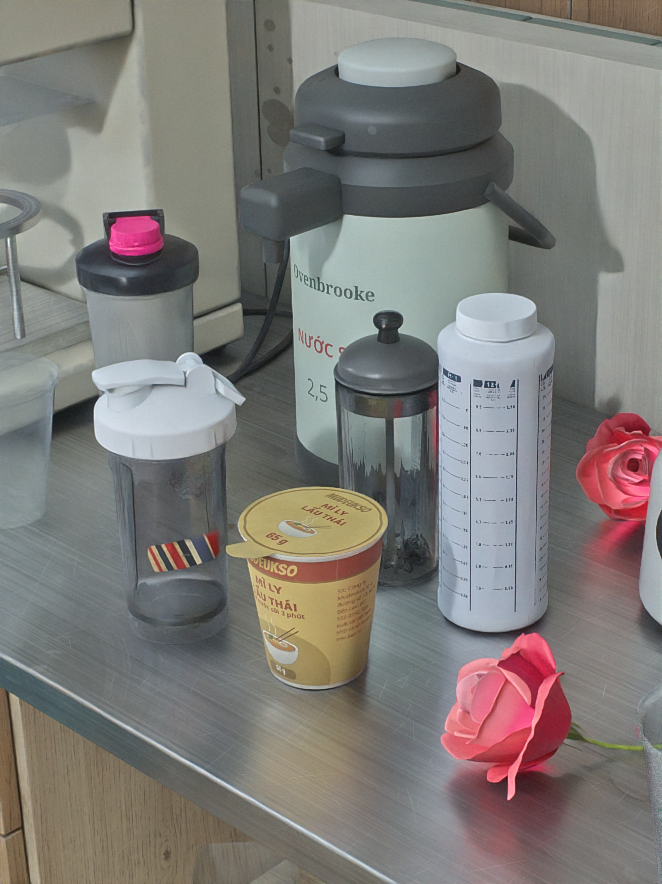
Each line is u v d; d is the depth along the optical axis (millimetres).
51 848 1544
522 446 1302
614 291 1647
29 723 1485
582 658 1333
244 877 1740
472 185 1449
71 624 1392
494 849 1145
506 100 1662
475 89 1458
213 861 1701
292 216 1414
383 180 1434
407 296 1473
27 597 1429
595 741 1223
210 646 1360
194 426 1284
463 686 1215
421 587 1428
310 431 1570
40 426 1701
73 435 1683
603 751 1232
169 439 1279
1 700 1472
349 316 1491
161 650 1357
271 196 1405
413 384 1361
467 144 1446
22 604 1420
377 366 1359
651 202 1588
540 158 1656
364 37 1756
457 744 1217
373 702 1290
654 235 1597
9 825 1518
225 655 1349
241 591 1429
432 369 1371
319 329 1517
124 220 1529
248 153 1921
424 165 1438
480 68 1670
